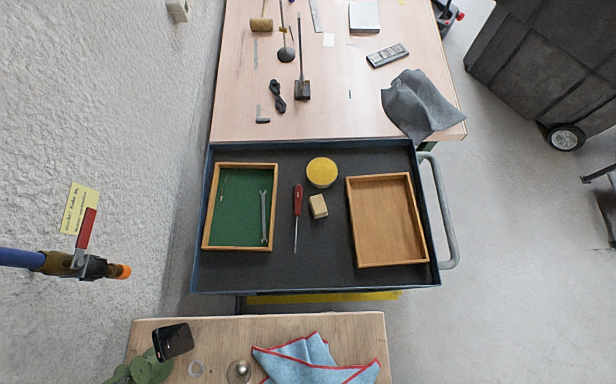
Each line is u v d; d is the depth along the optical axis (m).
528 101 1.744
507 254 1.506
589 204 1.610
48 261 0.329
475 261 1.494
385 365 0.545
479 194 1.639
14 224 0.357
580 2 1.154
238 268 0.698
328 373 0.520
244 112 0.948
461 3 2.269
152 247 0.665
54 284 0.410
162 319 0.581
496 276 1.464
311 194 0.772
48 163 0.406
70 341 0.434
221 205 0.756
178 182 0.807
